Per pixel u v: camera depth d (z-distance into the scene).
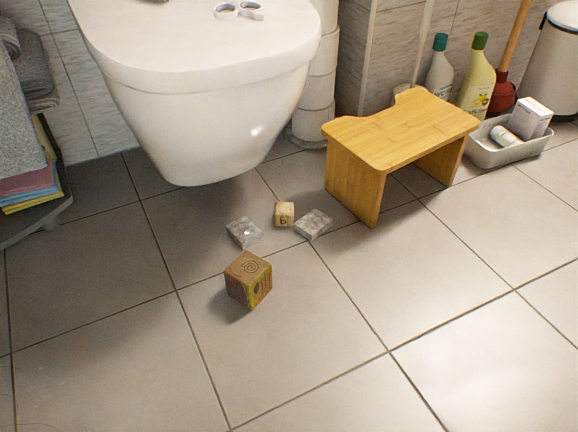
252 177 1.148
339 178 1.032
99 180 1.146
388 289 0.894
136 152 1.230
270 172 1.162
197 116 0.665
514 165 1.171
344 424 0.709
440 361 0.783
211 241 0.991
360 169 0.948
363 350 0.800
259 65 0.621
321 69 1.085
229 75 0.610
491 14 1.220
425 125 0.977
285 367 0.778
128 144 1.229
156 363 0.786
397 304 0.868
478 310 0.857
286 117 0.782
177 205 1.076
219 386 0.755
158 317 0.853
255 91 0.669
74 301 0.882
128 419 0.719
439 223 1.023
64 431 0.708
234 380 0.763
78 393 0.750
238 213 1.054
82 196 1.103
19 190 0.947
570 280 0.905
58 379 0.768
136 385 0.759
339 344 0.808
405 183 1.125
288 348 0.804
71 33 0.995
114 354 0.800
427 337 0.817
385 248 0.971
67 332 0.833
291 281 0.910
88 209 1.069
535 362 0.781
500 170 1.157
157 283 0.911
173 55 0.617
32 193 0.957
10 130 0.750
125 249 0.977
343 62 1.227
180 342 0.815
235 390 0.750
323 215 1.017
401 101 1.050
